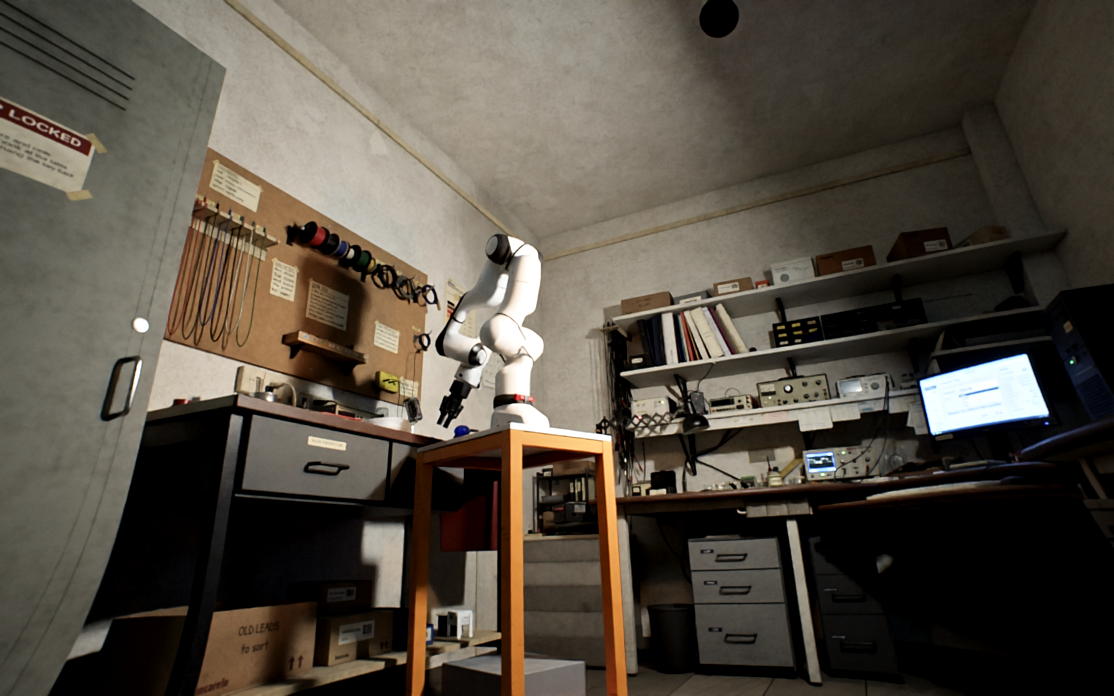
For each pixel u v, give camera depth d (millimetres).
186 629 1223
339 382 2356
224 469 1339
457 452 1705
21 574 1058
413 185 3103
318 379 2264
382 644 1797
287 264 2237
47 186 1180
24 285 1117
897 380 3071
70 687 1477
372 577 2333
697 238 3853
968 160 3255
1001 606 2617
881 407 2752
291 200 2314
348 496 1633
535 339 1976
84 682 1494
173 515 1697
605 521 1688
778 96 3089
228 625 1365
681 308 3390
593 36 2689
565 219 4184
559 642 2854
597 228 4233
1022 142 2912
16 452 1067
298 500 1506
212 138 2060
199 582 1251
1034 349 2630
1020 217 2922
